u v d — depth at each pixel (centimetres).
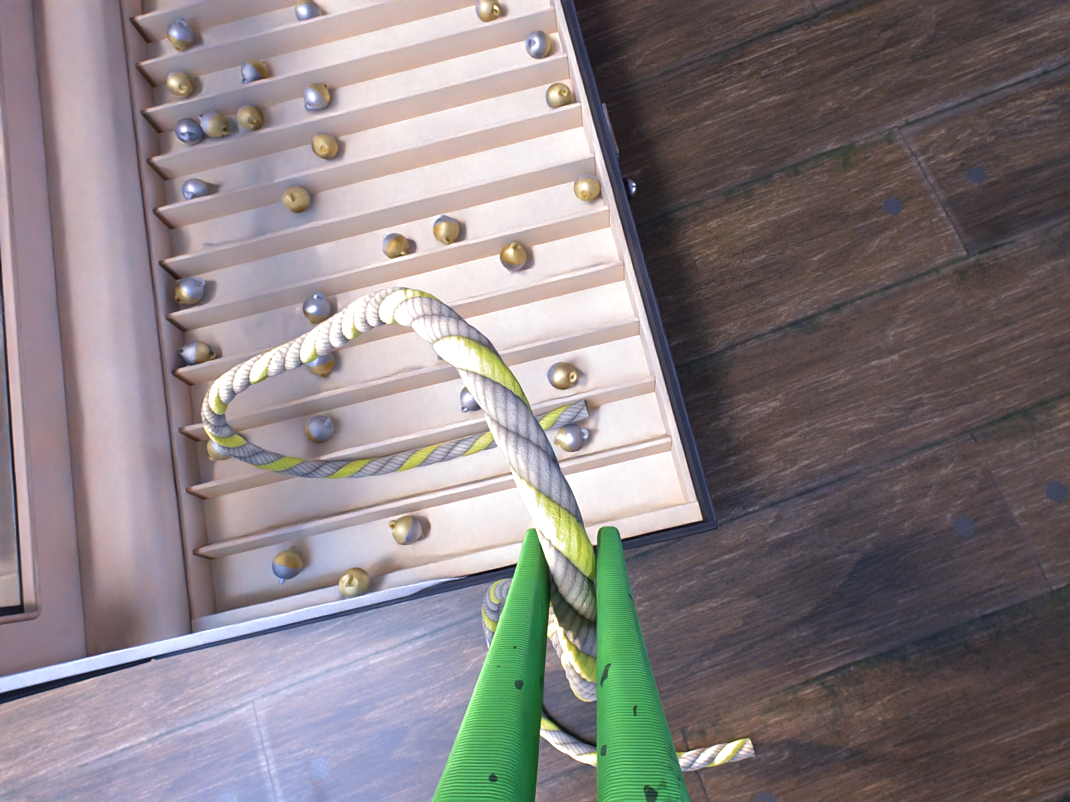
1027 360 34.4
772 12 39.2
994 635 32.0
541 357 31.2
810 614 32.8
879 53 38.2
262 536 29.3
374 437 31.2
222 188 34.3
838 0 39.1
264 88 34.1
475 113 34.1
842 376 34.9
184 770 33.5
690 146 38.0
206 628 28.5
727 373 35.4
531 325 31.7
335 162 34.1
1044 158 36.4
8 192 28.5
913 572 32.8
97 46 32.5
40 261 29.4
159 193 33.9
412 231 33.1
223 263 33.1
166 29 35.8
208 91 35.4
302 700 33.8
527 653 9.5
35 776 34.0
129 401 28.8
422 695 33.4
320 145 33.1
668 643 33.0
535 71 33.2
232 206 33.5
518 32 34.2
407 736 33.1
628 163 38.1
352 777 32.9
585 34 39.9
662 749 8.0
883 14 38.7
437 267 32.4
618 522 28.1
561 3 33.3
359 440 31.2
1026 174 36.3
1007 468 33.4
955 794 30.9
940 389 34.4
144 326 30.3
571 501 10.8
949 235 35.9
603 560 10.9
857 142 37.3
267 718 33.7
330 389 31.8
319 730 33.4
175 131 34.0
